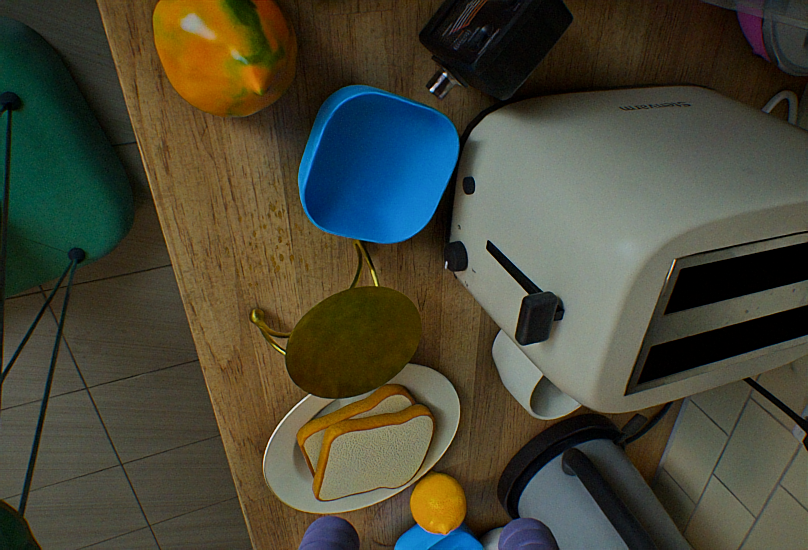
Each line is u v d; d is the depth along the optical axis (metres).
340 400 0.555
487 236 0.426
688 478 0.861
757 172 0.356
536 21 0.340
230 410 0.516
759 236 0.344
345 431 0.530
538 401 0.599
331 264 0.473
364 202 0.441
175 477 1.799
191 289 0.437
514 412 0.684
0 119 0.964
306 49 0.376
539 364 0.404
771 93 0.560
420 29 0.397
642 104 0.440
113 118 1.194
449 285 0.535
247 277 0.450
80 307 1.385
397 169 0.440
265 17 0.318
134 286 1.408
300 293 0.477
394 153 0.433
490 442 0.699
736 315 0.381
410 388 0.573
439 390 0.584
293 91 0.387
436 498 0.628
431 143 0.427
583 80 0.469
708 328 0.377
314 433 0.534
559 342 0.373
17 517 0.568
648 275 0.324
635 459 0.871
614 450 0.720
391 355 0.463
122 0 0.325
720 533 0.825
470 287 0.472
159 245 1.376
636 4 0.450
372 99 0.400
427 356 0.575
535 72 0.449
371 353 0.457
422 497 0.635
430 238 0.497
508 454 0.729
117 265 1.364
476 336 0.587
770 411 0.701
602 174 0.351
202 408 1.691
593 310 0.342
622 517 0.585
